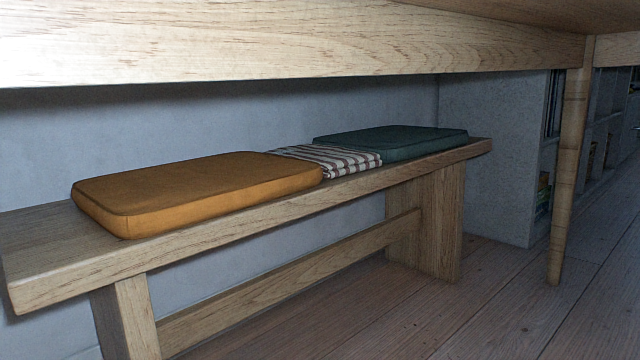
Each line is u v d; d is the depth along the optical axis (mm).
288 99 1026
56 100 675
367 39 401
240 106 929
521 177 1342
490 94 1362
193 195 532
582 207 1776
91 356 773
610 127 2266
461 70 546
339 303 1099
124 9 242
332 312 1058
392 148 836
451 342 916
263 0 309
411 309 1055
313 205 657
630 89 2644
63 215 589
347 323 1007
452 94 1469
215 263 953
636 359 835
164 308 879
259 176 624
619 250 1339
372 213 1367
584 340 902
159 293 865
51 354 735
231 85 903
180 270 891
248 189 576
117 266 450
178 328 686
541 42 741
